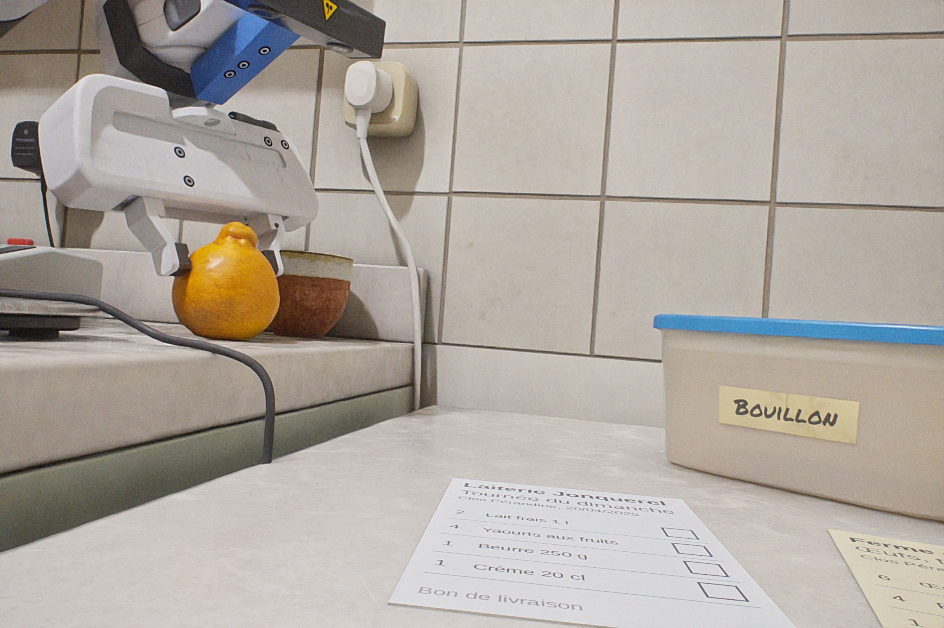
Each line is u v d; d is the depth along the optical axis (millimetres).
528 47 683
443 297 697
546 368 669
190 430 332
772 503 323
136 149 432
